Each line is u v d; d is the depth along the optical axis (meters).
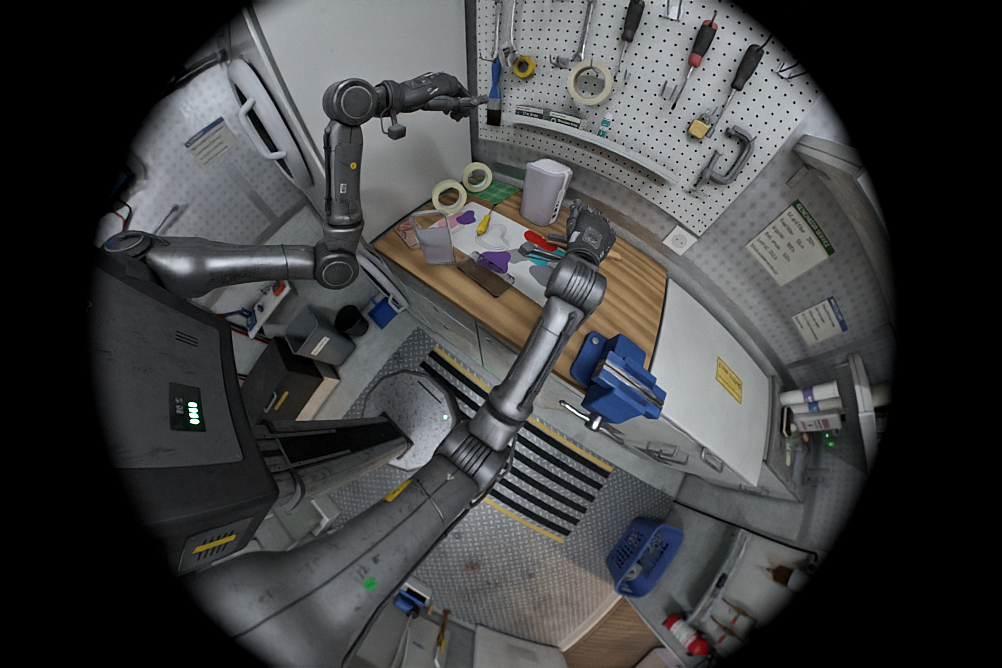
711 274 0.400
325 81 0.131
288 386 0.752
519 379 0.253
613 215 0.525
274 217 0.522
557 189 0.435
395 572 0.077
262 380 0.669
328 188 0.212
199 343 0.098
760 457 0.236
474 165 0.532
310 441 0.352
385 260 0.633
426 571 0.675
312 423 0.413
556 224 0.568
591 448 1.056
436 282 0.463
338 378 1.188
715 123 0.124
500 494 0.946
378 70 0.180
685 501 0.729
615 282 0.479
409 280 0.612
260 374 0.681
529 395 0.243
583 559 0.711
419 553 0.104
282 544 0.366
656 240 0.480
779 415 0.256
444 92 0.186
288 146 0.200
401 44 0.151
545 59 0.216
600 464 1.006
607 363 0.262
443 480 0.187
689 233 0.377
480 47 0.229
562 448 1.063
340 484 0.364
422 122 0.373
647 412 0.233
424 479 0.179
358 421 0.644
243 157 0.249
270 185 0.421
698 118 0.146
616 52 0.132
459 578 0.666
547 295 0.261
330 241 0.281
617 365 0.261
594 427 0.281
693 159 0.227
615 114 0.264
